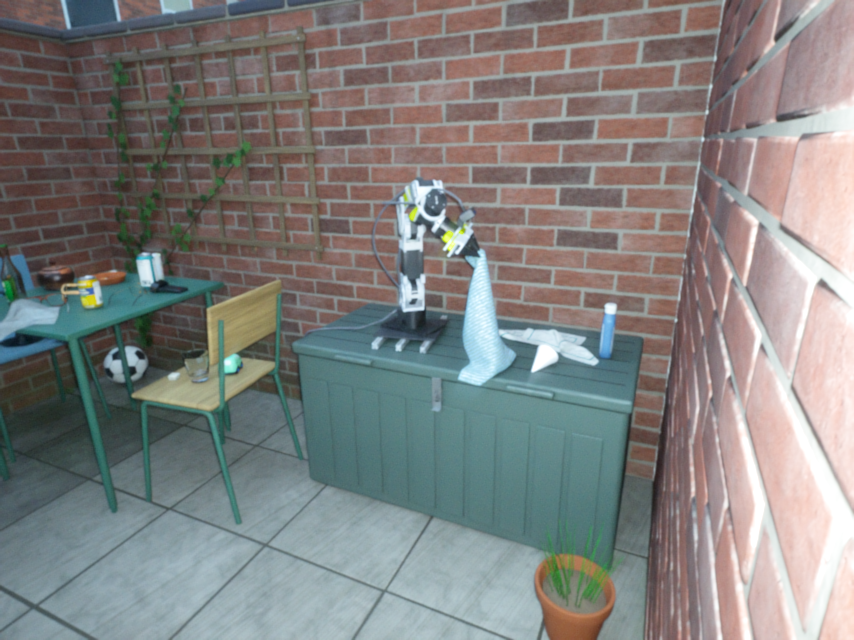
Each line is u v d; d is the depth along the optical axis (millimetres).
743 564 347
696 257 1186
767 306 380
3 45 2436
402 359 1676
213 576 1606
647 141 1687
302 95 2151
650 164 1702
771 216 418
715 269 743
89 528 1824
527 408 1526
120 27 2461
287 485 2029
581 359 1649
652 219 1744
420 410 1691
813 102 327
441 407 1640
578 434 1477
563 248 1901
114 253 3007
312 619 1453
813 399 248
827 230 259
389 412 1750
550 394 1439
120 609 1501
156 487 2035
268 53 2188
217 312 1628
